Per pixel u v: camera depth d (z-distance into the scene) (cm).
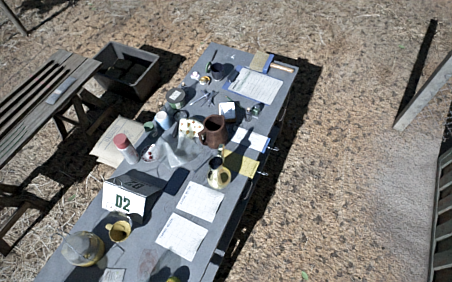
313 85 282.2
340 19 337.6
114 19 342.0
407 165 234.2
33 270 193.7
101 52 268.2
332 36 305.9
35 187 226.7
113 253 122.0
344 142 246.7
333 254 197.9
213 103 165.7
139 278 116.7
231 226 189.2
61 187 225.8
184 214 130.8
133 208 127.1
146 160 144.4
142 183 136.5
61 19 342.9
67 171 234.0
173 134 152.3
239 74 177.3
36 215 214.6
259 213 213.9
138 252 122.1
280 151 242.4
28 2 362.2
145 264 119.5
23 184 228.2
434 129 252.9
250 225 209.1
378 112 263.7
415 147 243.2
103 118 238.7
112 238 117.8
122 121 230.4
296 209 215.2
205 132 135.2
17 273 192.9
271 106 164.2
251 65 176.7
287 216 212.5
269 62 177.8
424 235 204.5
